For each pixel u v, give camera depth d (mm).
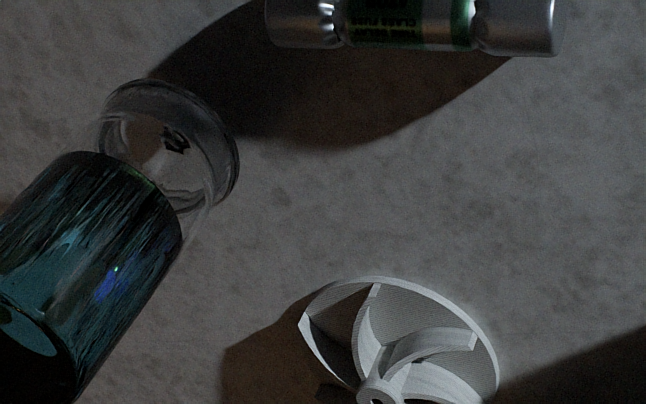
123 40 229
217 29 218
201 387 296
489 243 228
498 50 184
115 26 228
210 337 281
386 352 252
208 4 215
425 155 219
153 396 306
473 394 253
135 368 301
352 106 218
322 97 220
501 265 230
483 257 231
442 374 251
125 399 312
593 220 214
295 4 194
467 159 216
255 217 248
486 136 211
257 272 259
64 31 234
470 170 218
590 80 196
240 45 219
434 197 225
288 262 253
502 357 247
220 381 291
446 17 184
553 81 198
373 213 234
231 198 247
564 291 228
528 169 212
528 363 245
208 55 223
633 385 238
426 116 213
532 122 205
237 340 278
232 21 216
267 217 246
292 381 280
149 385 304
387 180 227
